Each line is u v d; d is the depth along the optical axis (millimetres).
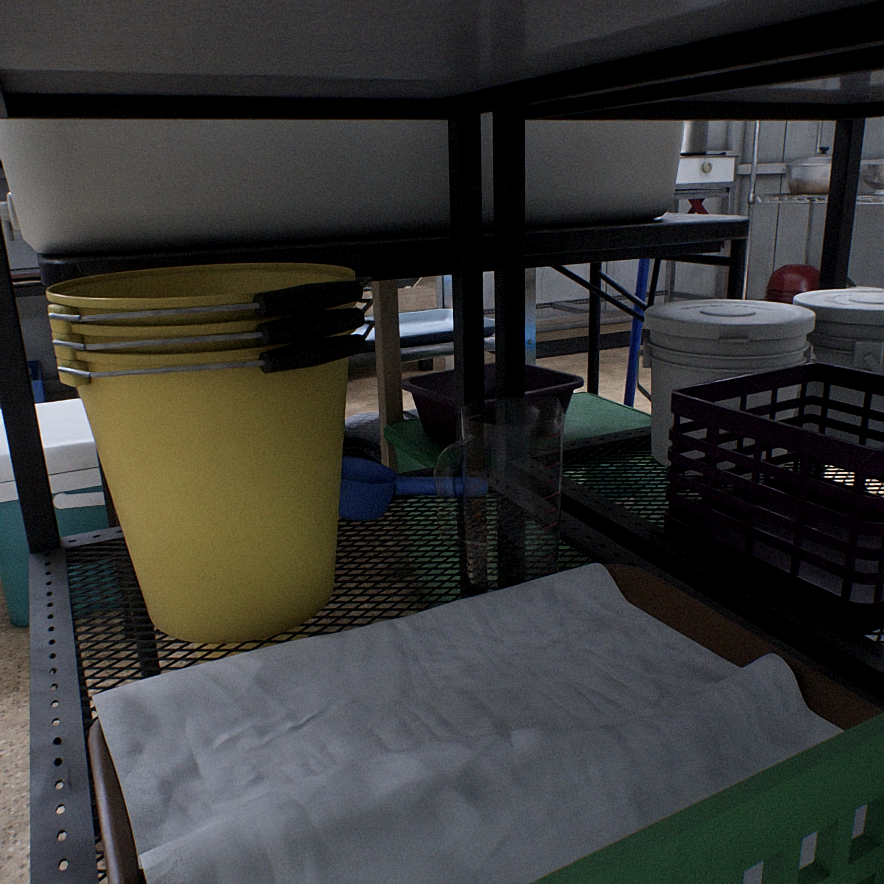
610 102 892
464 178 1021
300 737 540
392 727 547
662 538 900
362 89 855
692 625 642
